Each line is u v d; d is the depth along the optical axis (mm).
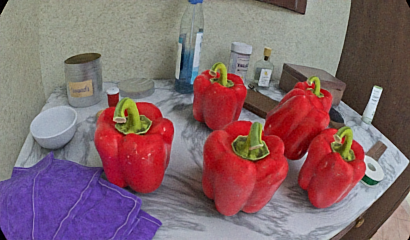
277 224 240
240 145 236
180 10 510
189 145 359
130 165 210
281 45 667
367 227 621
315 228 232
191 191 275
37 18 353
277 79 740
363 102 695
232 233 225
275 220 245
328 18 662
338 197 234
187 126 406
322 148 240
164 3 485
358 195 284
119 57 523
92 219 186
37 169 203
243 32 602
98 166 282
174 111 447
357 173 213
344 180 212
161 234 212
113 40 492
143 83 512
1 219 107
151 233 205
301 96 296
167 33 534
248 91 549
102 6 430
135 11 471
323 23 668
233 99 358
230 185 196
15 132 296
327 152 239
